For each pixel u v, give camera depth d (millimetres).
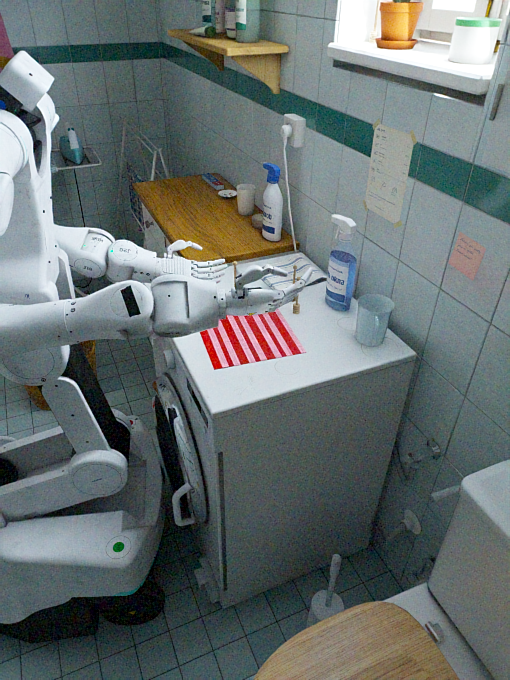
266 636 1496
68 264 1170
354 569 1668
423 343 1247
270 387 1119
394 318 1333
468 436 1173
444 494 1064
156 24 2622
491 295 1016
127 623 1495
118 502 1518
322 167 1492
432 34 1343
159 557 1696
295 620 1533
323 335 1281
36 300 1009
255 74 1564
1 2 2329
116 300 843
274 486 1290
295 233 1750
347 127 1333
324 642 1057
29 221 954
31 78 824
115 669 1423
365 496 1509
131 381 2423
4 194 729
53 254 1075
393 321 1340
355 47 1227
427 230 1143
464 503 992
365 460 1397
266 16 1595
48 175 1007
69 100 2653
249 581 1511
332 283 1346
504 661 994
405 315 1287
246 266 1579
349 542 1635
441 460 1287
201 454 1273
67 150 2383
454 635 1115
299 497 1366
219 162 2285
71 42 2518
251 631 1507
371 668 1016
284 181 1739
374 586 1620
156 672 1417
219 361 1190
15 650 1459
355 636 1066
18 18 2385
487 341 1053
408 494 1464
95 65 2613
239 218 1892
